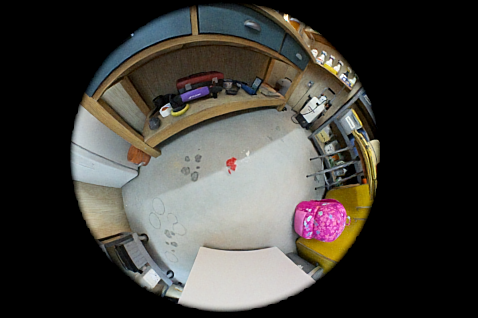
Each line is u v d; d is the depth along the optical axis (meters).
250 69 0.604
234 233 0.405
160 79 0.350
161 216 0.403
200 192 0.514
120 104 0.216
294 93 0.799
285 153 0.648
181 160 0.590
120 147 0.302
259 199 0.505
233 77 0.687
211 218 0.448
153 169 0.544
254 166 0.594
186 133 0.682
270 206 0.481
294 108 0.989
